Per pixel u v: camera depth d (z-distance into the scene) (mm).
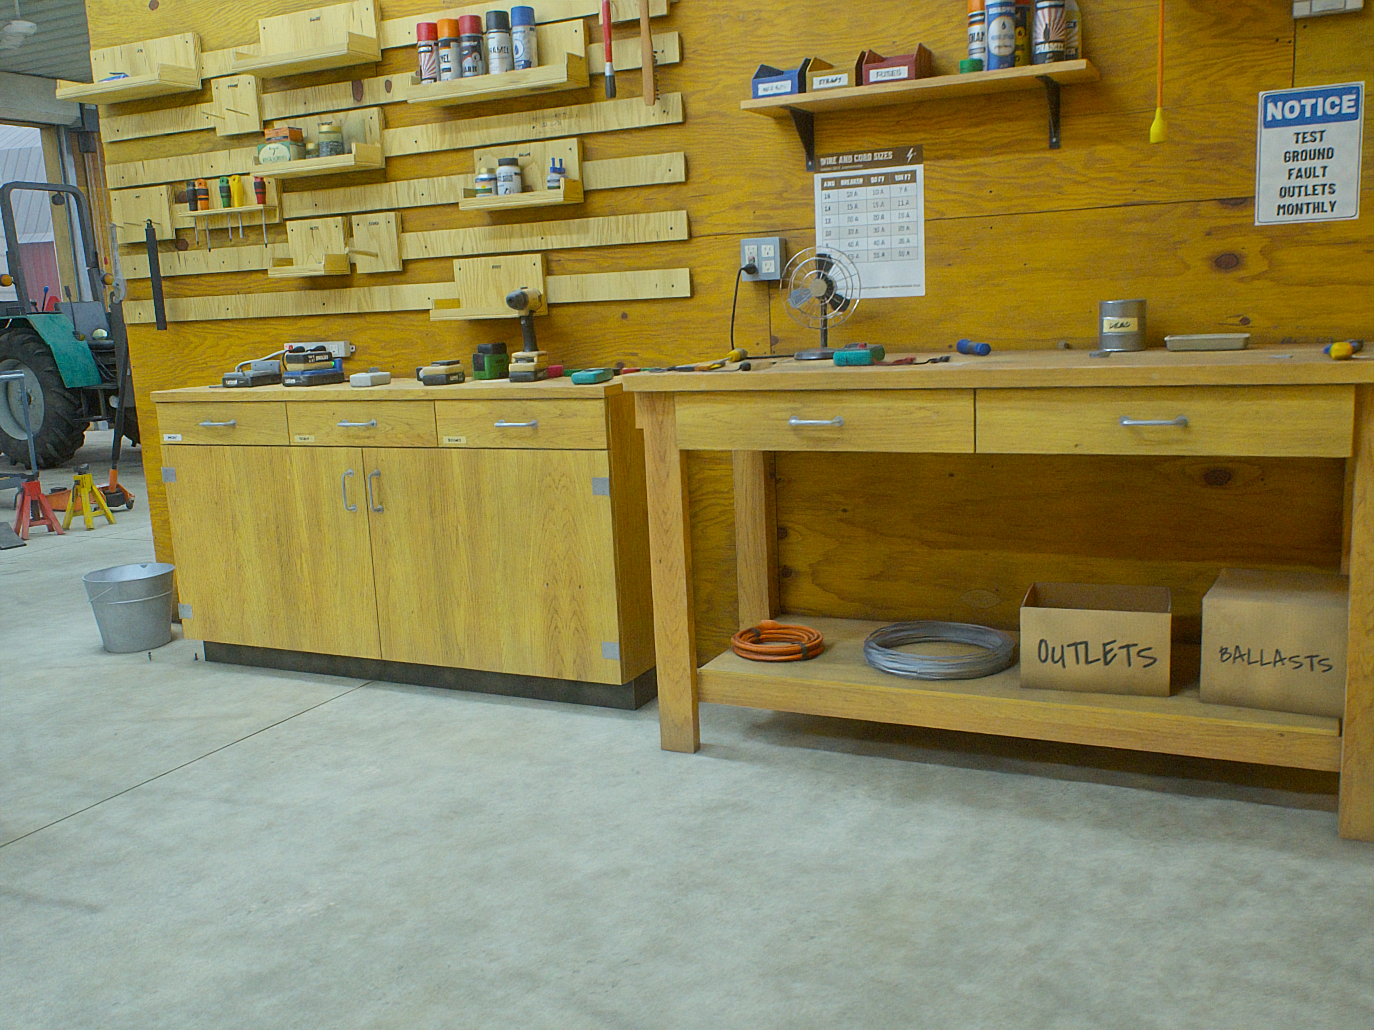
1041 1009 1848
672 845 2460
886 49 3013
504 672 3354
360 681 3653
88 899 2349
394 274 3770
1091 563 3020
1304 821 2432
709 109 3237
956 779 2720
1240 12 2674
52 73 11617
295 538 3597
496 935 2142
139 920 2257
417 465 3356
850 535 3279
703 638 3528
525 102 3469
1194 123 2751
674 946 2077
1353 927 2034
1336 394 2198
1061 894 2190
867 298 3144
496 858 2440
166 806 2782
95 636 4330
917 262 3072
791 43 3112
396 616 3483
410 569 3431
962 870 2297
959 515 3141
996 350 3027
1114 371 2326
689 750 2947
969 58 2861
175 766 3029
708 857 2400
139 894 2360
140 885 2397
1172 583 2946
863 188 3097
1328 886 2172
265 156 3722
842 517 3279
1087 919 2100
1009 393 2446
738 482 3305
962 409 2492
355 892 2326
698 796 2695
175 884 2394
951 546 3164
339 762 3002
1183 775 2682
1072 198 2889
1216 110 2727
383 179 3725
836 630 3211
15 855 2561
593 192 3427
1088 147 2854
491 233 3570
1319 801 2519
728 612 3479
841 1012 1865
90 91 3925
